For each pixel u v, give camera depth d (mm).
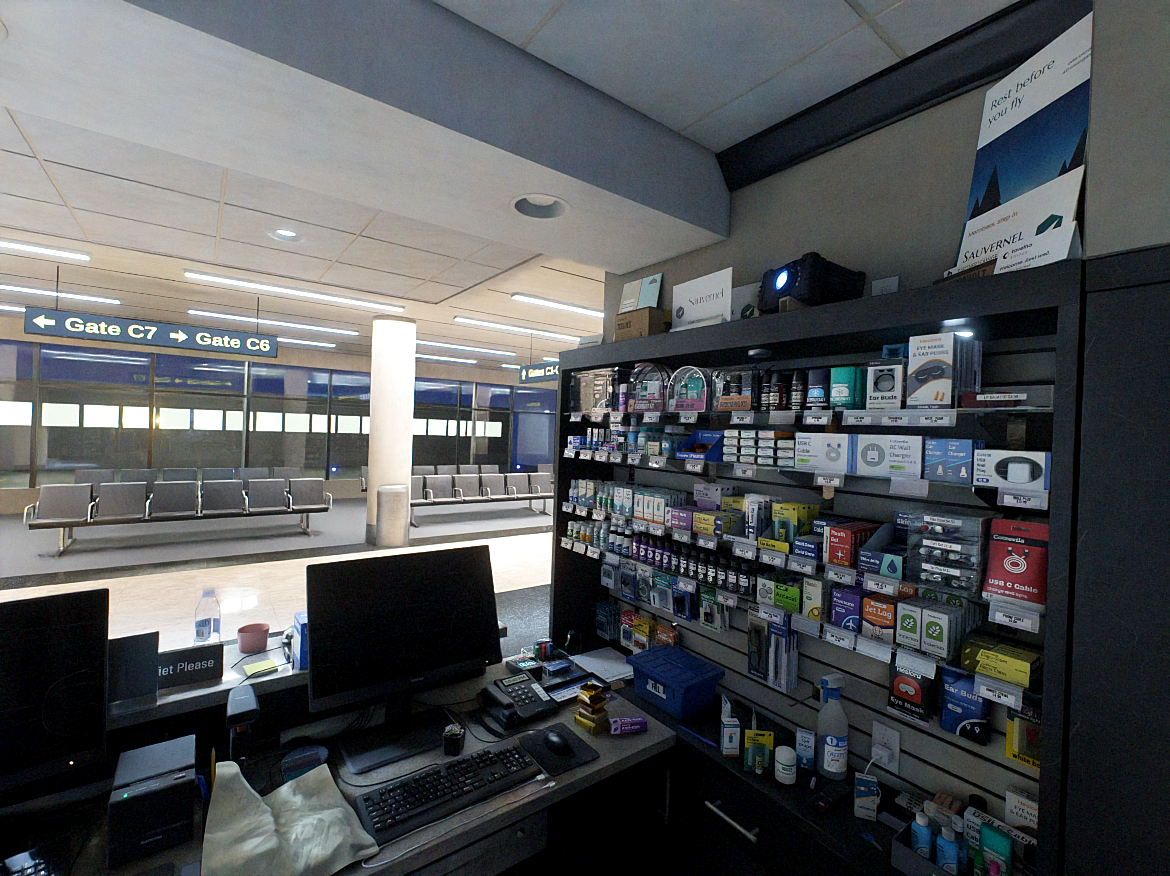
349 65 1162
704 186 1875
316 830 1167
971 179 1346
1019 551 1030
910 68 1396
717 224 1922
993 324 1112
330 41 1138
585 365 2107
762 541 1463
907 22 1275
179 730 1440
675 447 1782
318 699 1337
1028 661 1002
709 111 1662
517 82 1414
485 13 1294
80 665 1139
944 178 1395
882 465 1211
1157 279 851
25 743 1071
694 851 1594
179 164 2128
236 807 1150
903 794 1388
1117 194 887
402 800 1282
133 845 1106
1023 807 1164
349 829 1180
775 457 1459
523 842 1343
